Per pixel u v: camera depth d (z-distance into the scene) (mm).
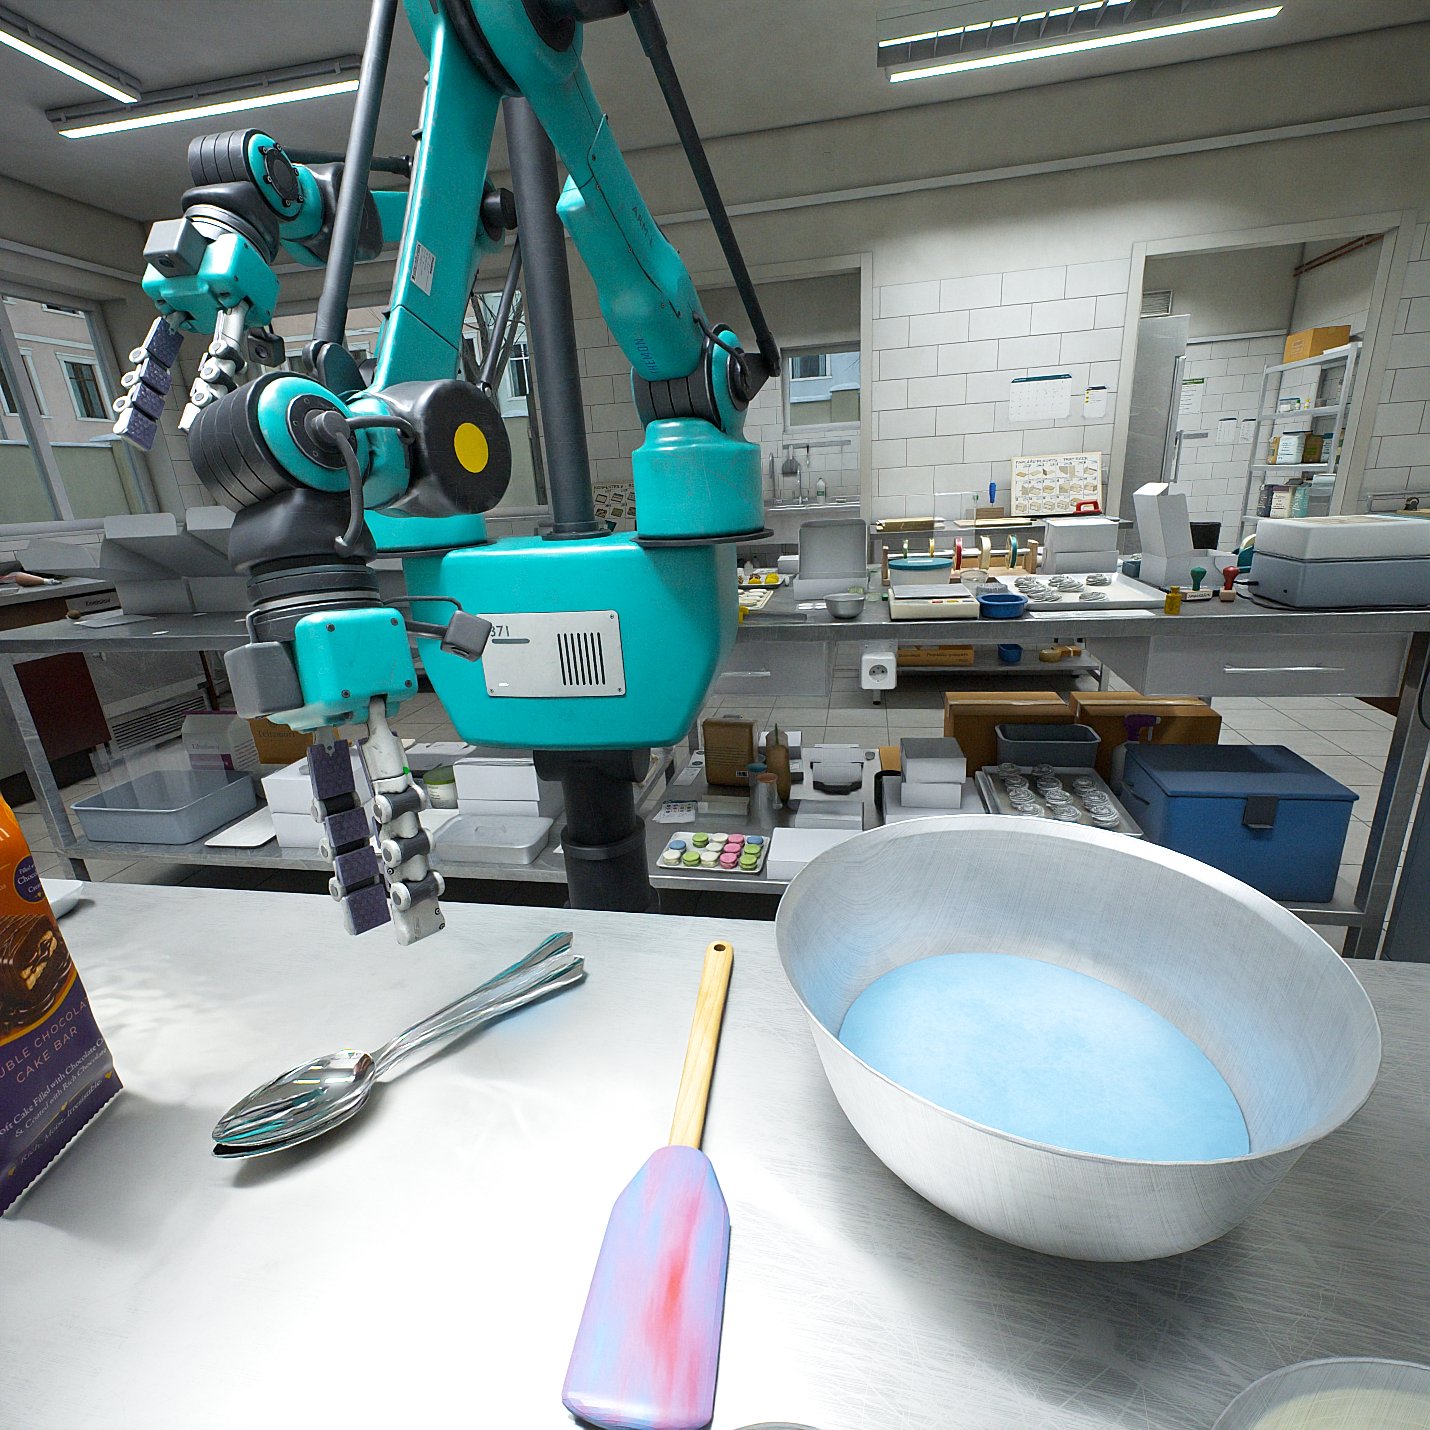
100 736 3539
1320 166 3348
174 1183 364
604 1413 256
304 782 2095
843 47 3022
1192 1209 249
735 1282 303
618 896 1022
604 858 997
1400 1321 278
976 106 3512
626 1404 257
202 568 2194
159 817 2205
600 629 846
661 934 535
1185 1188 240
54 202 3976
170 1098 415
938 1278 300
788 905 377
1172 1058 363
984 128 3532
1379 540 1367
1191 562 1711
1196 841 1628
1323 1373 205
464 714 926
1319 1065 295
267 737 2868
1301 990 322
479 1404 269
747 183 3784
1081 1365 269
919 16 1687
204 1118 400
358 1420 266
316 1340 292
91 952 558
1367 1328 276
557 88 534
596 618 842
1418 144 3266
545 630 855
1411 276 3404
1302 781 1613
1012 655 3948
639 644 851
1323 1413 204
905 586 1721
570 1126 380
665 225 3915
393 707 395
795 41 2958
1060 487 3845
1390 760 1501
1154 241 3534
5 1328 305
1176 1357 270
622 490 4350
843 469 6934
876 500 4136
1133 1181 238
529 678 878
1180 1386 262
